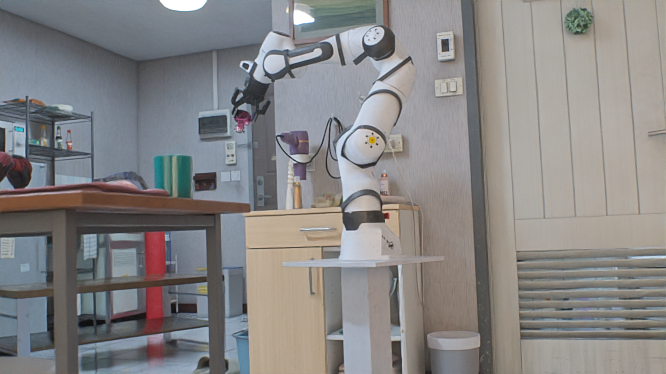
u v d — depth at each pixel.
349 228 1.899
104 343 4.262
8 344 3.256
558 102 2.687
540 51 2.721
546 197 2.682
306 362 2.480
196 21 5.152
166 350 3.924
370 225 1.890
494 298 2.721
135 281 3.537
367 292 1.862
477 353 2.477
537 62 2.723
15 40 4.783
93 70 5.613
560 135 2.678
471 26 2.719
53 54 5.157
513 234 2.711
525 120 2.726
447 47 2.709
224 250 5.821
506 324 2.700
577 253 2.635
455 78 2.726
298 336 2.497
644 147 2.572
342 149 1.937
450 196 2.715
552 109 2.693
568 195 2.655
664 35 2.565
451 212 2.710
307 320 2.489
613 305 2.590
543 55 2.716
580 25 2.612
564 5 2.700
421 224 2.747
